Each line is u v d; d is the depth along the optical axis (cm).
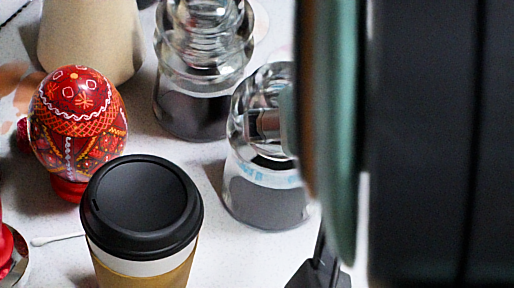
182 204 62.4
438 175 13.8
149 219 61.5
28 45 81.2
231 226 74.7
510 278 15.2
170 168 63.3
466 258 14.9
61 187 73.9
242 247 73.9
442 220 14.3
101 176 62.3
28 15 82.7
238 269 73.0
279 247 74.2
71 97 67.1
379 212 14.2
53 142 68.4
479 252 14.7
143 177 63.0
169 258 62.3
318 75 14.3
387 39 13.3
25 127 75.2
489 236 14.4
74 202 74.3
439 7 13.2
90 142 68.4
